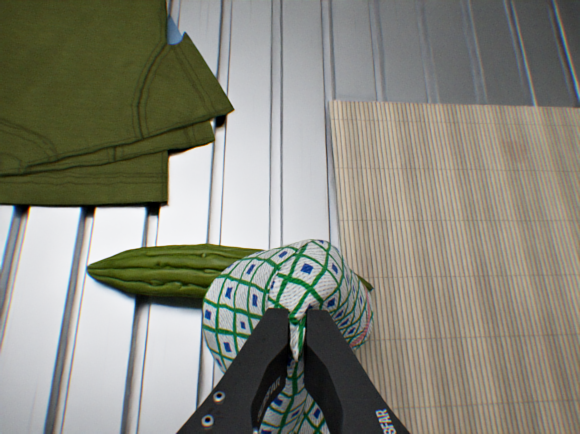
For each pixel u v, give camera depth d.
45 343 0.323
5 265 0.341
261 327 0.199
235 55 0.426
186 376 0.325
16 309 0.329
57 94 0.373
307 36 0.443
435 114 0.424
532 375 0.349
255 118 0.405
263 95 0.414
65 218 0.355
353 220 0.378
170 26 0.426
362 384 0.176
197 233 0.363
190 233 0.362
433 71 0.446
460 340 0.353
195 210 0.369
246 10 0.446
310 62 0.432
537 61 0.463
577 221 0.400
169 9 0.438
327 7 0.474
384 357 0.342
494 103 0.439
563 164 0.420
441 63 0.449
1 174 0.351
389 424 0.162
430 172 0.402
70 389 0.315
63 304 0.333
